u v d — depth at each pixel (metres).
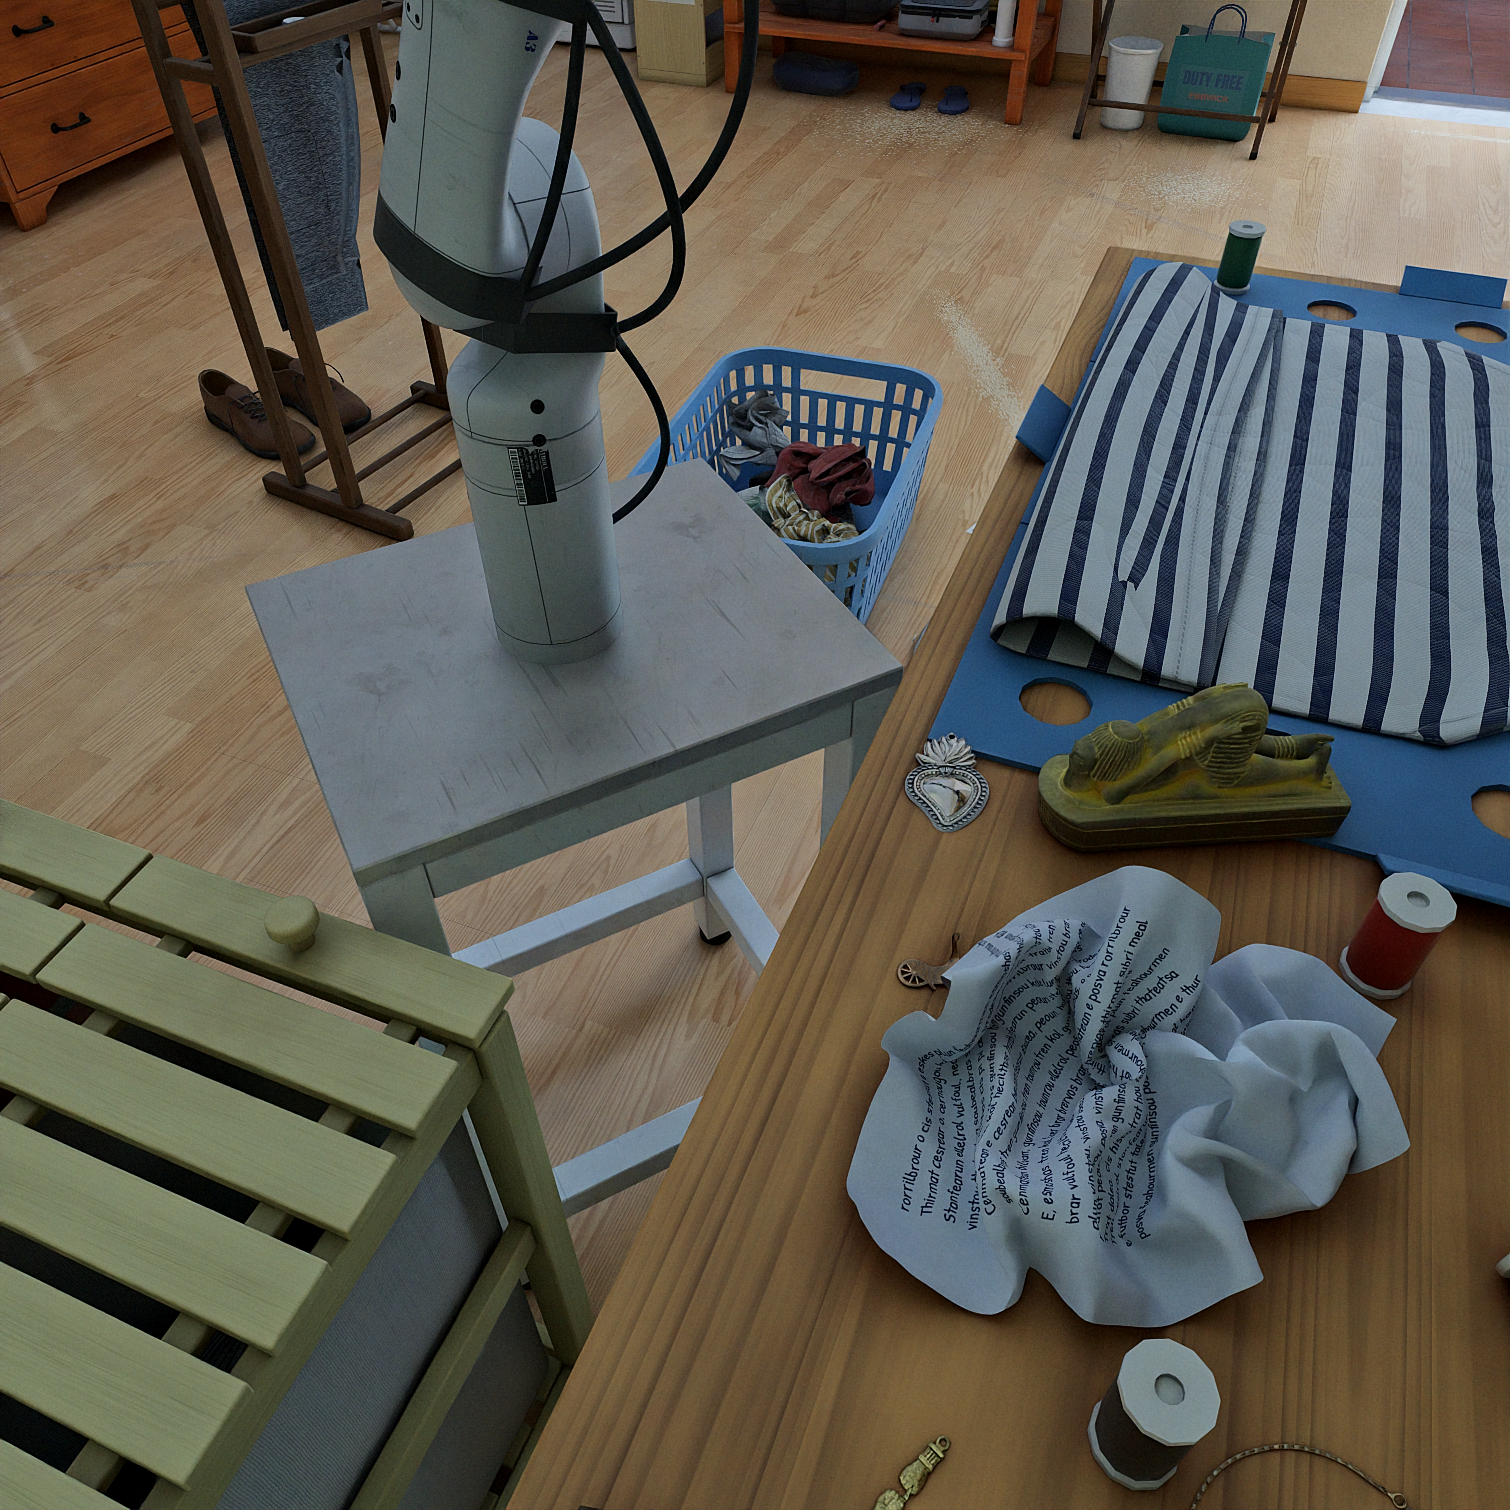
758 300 2.758
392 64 4.151
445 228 0.603
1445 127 3.591
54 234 3.074
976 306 2.727
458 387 0.704
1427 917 0.422
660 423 0.777
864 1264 0.381
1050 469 0.680
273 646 0.846
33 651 1.864
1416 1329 0.366
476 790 0.743
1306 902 0.484
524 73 0.541
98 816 1.611
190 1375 0.536
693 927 1.471
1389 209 3.127
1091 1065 0.420
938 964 0.463
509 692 0.809
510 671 0.825
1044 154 3.448
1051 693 0.576
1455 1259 0.381
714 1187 0.400
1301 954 0.434
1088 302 0.888
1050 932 0.419
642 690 0.809
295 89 1.832
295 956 0.700
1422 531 0.657
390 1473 0.725
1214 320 0.823
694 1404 0.352
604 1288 1.159
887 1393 0.354
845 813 0.521
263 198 1.712
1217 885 0.490
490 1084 0.698
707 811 1.275
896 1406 0.351
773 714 0.792
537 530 0.751
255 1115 0.627
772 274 2.862
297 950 0.702
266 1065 0.649
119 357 2.577
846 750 0.867
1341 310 0.875
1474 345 0.826
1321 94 3.695
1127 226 3.058
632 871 1.535
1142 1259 0.379
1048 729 0.553
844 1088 0.426
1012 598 0.588
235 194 3.268
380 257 2.952
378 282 2.846
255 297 2.791
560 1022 1.375
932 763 0.538
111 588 1.980
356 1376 0.688
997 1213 0.369
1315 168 3.349
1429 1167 0.403
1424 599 0.614
